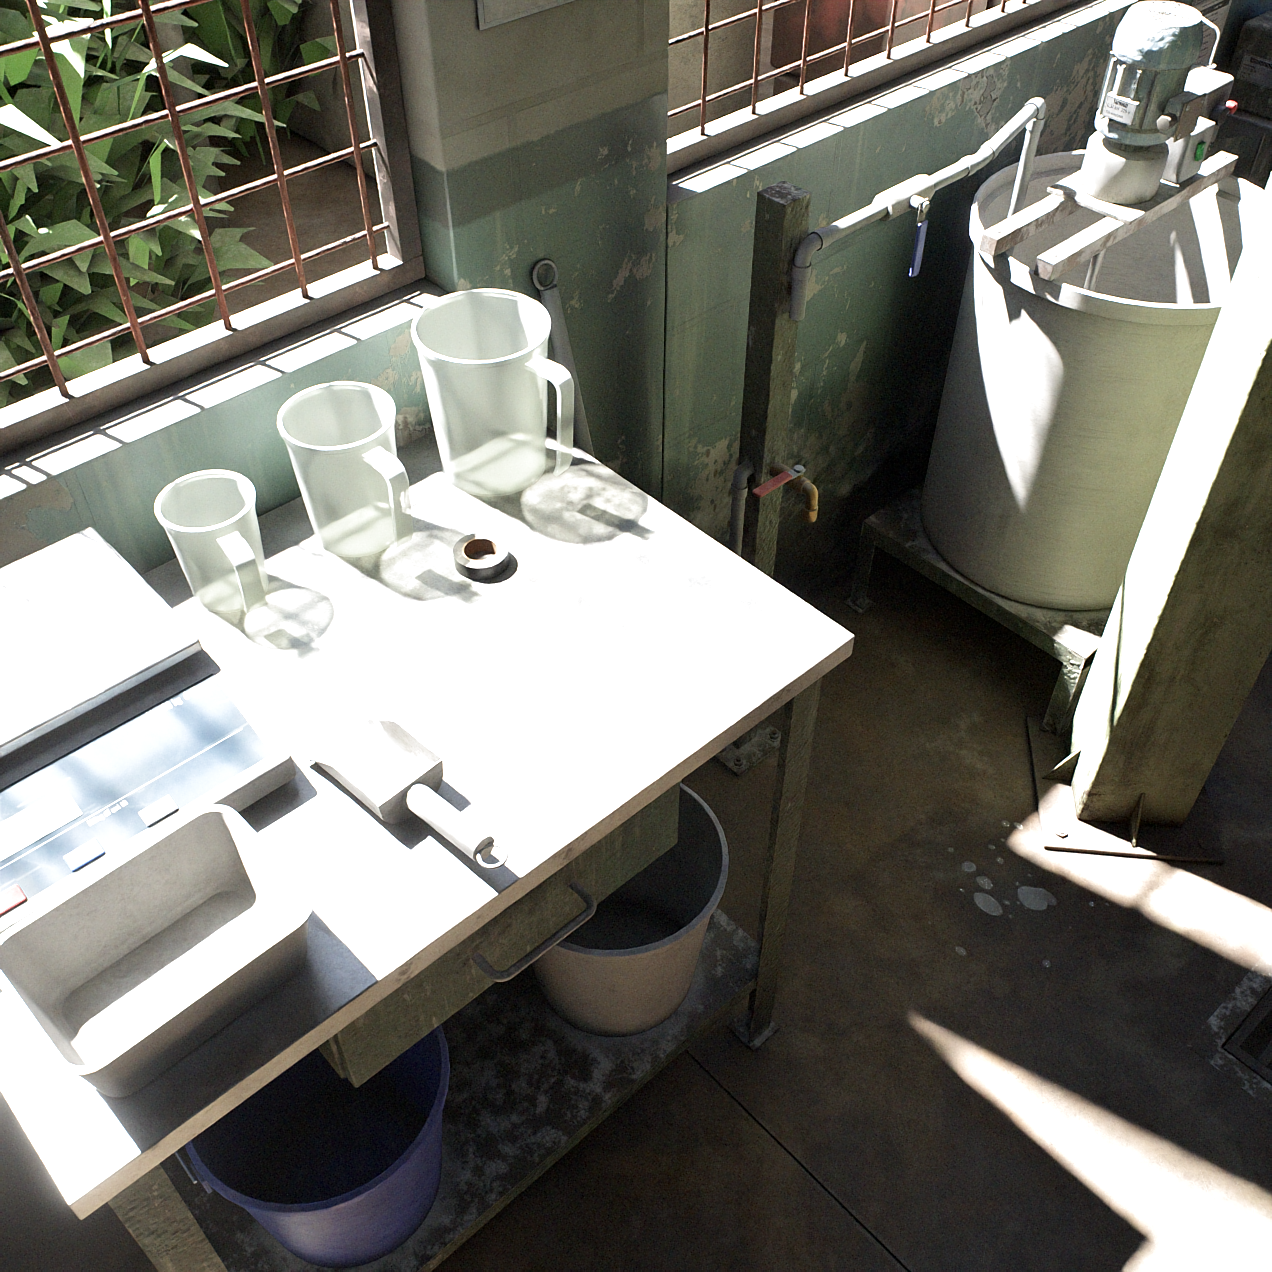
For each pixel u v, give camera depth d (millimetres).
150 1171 1026
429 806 1146
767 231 1640
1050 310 1929
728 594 1403
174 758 1162
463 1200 1585
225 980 979
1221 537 1763
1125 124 1895
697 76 3995
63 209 2749
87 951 1064
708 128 1816
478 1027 1748
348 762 1235
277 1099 1603
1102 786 2156
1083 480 2085
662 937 1842
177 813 1140
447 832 1130
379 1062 1191
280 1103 1611
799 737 1451
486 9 1364
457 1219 1569
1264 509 1723
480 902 1125
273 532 1478
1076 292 1873
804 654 1338
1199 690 1974
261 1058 1023
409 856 1160
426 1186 1499
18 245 2576
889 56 1989
